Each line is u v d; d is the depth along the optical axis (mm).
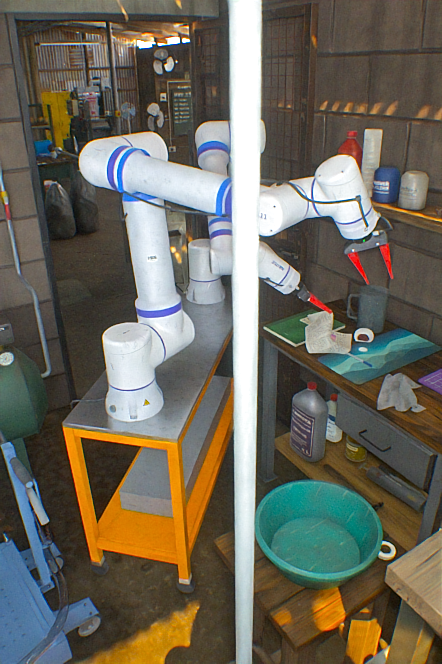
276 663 1532
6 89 2304
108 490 2480
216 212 1246
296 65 2296
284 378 2808
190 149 3686
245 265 498
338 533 1452
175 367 2001
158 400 1734
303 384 2900
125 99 13609
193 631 1829
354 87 2042
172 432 1641
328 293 2516
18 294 2704
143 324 1724
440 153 1792
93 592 1978
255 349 547
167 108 8610
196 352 2104
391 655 899
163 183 1305
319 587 1282
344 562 1364
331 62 2109
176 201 1322
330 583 1262
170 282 1705
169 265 1688
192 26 2602
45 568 1791
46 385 2995
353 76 2031
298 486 1494
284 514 1486
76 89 10203
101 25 10420
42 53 12130
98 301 4549
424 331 2064
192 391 1849
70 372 3045
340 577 1207
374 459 2340
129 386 1655
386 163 2010
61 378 3031
